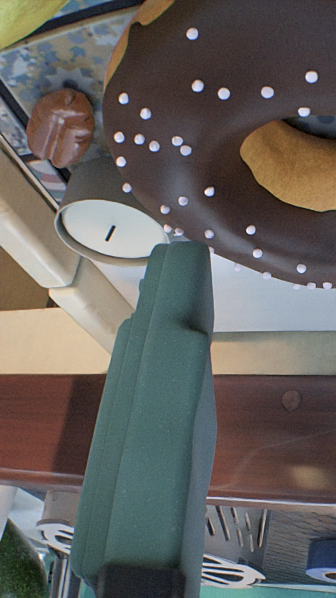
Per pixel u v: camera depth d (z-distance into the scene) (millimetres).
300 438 289
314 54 120
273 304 287
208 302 149
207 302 148
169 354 125
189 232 176
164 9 126
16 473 315
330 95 127
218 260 261
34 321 377
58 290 265
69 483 308
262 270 190
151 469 112
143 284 135
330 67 122
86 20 159
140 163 151
